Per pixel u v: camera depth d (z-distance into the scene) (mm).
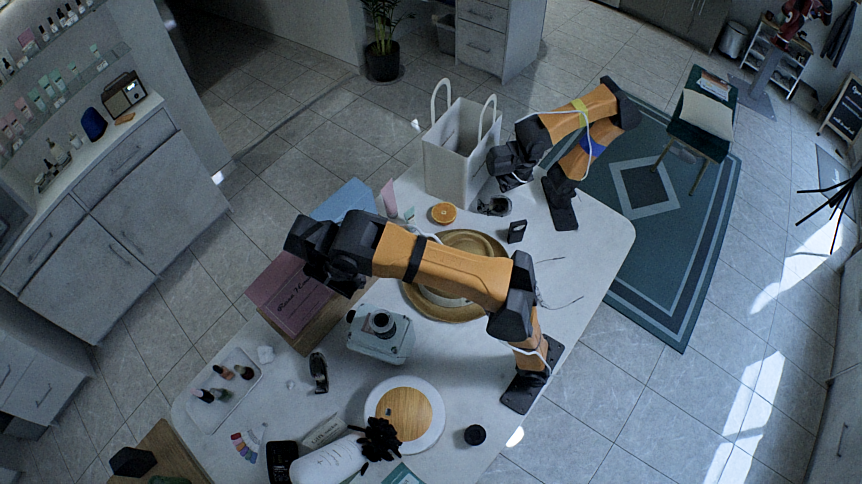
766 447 1273
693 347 1600
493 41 2410
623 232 1080
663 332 1650
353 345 800
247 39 3276
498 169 891
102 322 1554
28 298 1095
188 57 3228
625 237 1071
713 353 1573
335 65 2860
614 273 1010
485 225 1103
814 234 1917
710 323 1658
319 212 830
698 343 1608
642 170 2197
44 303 1188
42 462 1182
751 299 1708
